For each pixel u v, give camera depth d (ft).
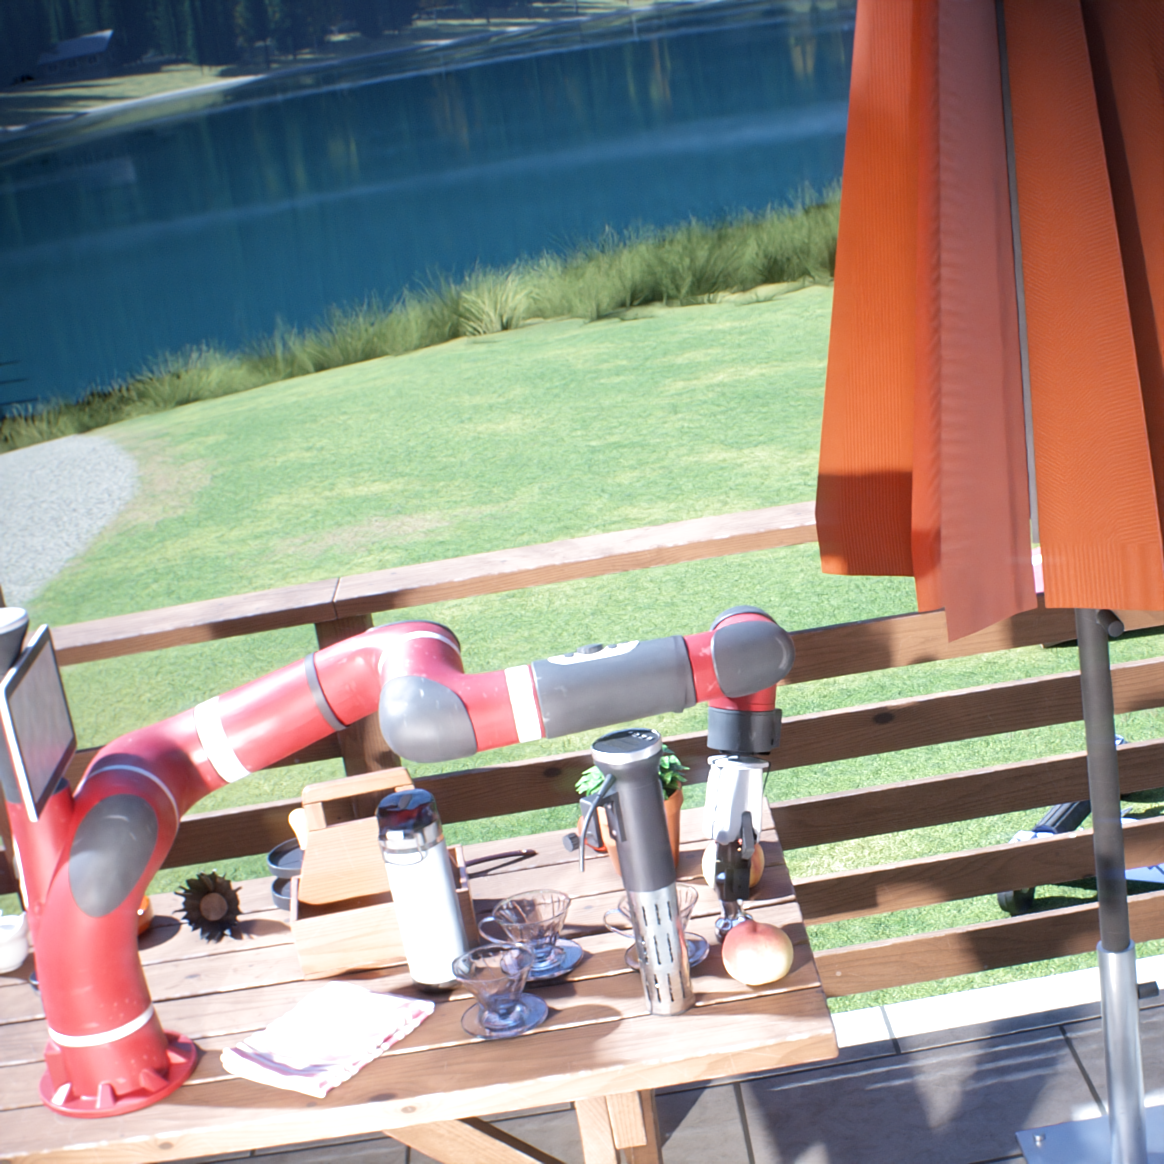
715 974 8.490
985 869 12.454
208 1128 7.759
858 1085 12.250
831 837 12.256
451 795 11.871
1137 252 8.629
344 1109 7.799
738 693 8.119
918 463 9.001
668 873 8.018
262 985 8.906
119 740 8.300
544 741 18.326
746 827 8.515
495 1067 7.973
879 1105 12.009
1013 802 12.327
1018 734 17.094
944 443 8.495
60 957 7.771
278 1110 7.831
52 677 7.921
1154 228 8.527
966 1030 12.694
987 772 12.241
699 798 16.675
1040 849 12.455
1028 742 16.906
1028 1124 11.606
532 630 21.411
